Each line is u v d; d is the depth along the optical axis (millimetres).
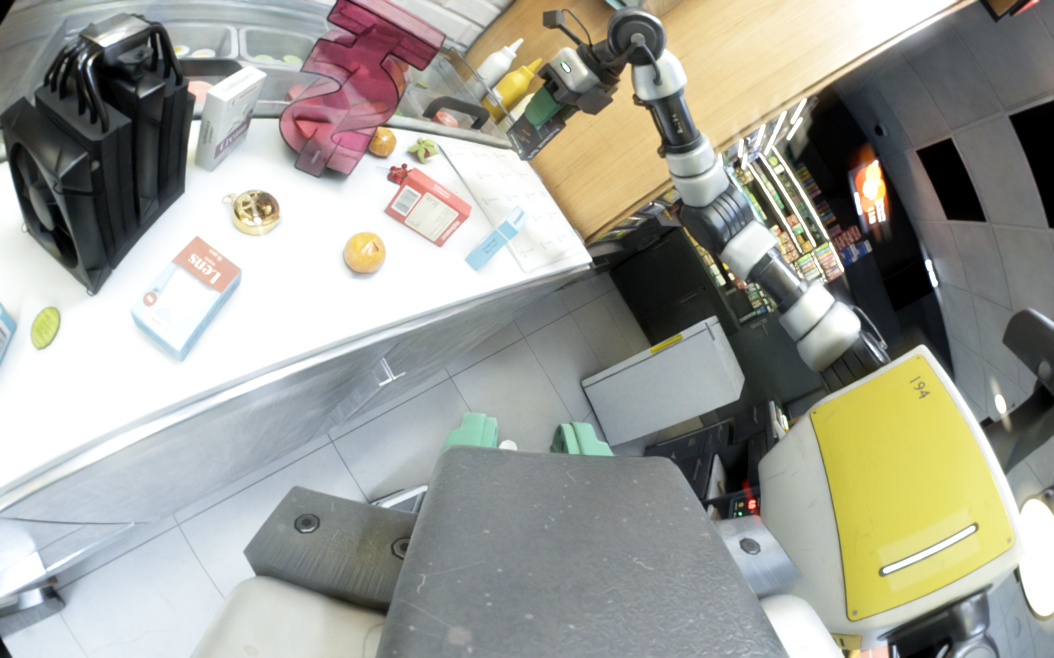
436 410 1364
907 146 1319
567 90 351
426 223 399
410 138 489
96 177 77
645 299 3167
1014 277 638
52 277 80
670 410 1820
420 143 457
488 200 558
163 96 101
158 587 367
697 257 2806
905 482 179
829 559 197
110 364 119
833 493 241
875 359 321
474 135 612
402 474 1131
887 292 2074
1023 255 510
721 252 497
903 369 253
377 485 1045
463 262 451
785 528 269
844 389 314
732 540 52
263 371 228
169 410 156
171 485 278
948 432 163
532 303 833
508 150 720
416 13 570
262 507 736
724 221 457
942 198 1181
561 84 351
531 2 644
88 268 99
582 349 2370
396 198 370
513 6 670
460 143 593
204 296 183
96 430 96
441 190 378
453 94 735
